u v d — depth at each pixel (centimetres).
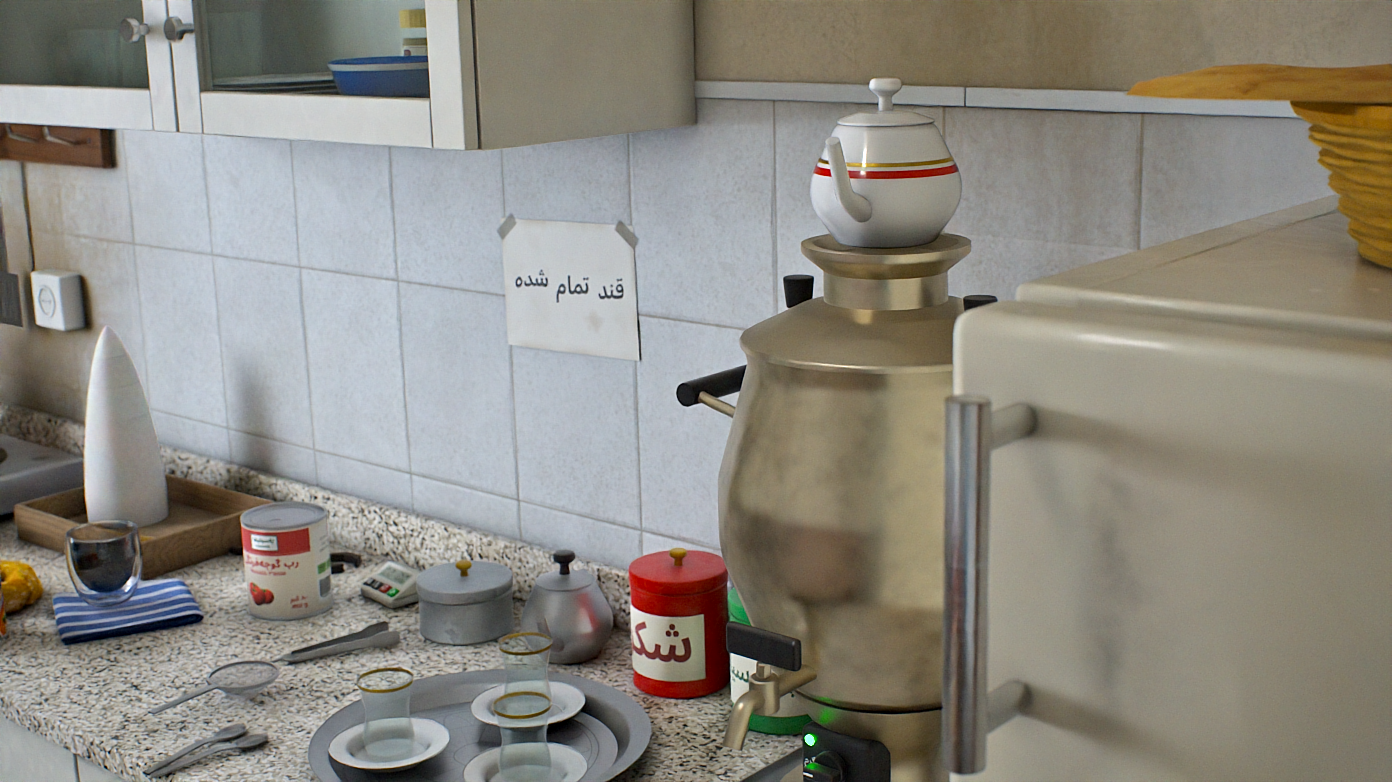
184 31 180.1
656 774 164.6
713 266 183.9
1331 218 111.6
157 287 254.6
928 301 136.7
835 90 168.8
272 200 232.2
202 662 194.8
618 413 197.3
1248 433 77.8
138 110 191.3
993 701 86.1
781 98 173.2
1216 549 79.9
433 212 211.4
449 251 210.9
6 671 193.5
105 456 238.4
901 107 164.8
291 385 237.4
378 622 200.7
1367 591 75.5
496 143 160.5
